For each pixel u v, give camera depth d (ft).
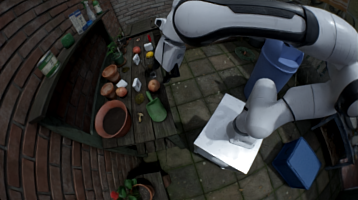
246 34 0.448
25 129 0.508
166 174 3.561
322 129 2.717
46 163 0.651
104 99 2.585
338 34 0.166
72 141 1.372
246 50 6.930
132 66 3.097
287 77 2.858
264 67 3.297
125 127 1.868
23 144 0.399
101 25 3.078
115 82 2.755
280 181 2.688
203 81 5.879
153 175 2.502
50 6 0.856
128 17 5.410
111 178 1.912
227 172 3.463
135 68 3.026
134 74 2.895
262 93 1.155
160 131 1.998
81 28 1.601
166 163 3.939
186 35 0.573
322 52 0.313
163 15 5.975
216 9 0.434
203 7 0.447
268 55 2.930
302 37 0.302
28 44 0.598
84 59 2.291
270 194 2.508
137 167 3.329
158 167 3.868
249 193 2.797
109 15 4.139
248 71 5.934
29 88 0.688
